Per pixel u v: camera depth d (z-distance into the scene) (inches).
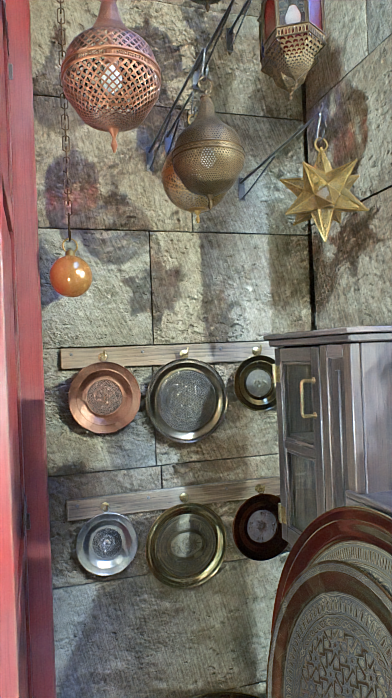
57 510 60.82
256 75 68.79
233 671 66.52
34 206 54.86
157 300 64.68
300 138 70.53
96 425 60.50
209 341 66.53
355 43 59.32
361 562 35.67
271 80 69.40
